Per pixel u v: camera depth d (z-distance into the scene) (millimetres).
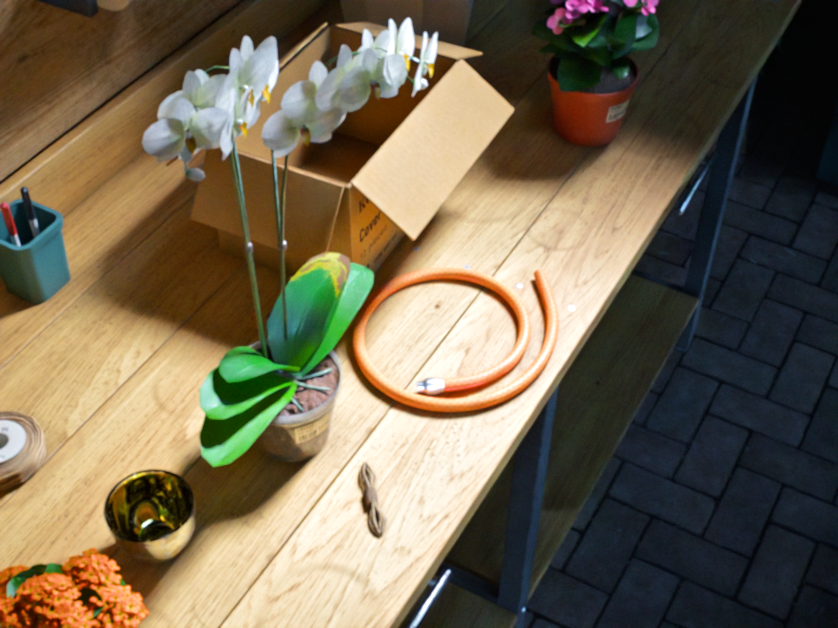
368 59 971
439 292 1452
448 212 1564
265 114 1486
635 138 1687
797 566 2200
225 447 1110
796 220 2945
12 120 1431
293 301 1211
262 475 1246
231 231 1376
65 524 1198
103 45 1532
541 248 1512
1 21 1353
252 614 1124
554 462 2160
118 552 1174
